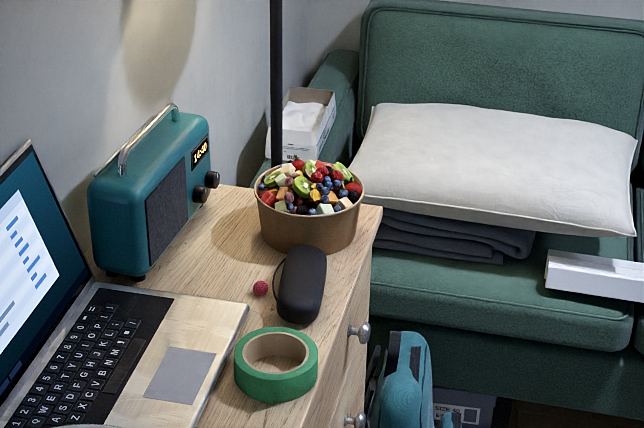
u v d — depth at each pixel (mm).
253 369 1316
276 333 1377
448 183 2219
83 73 1574
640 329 2228
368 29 2660
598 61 2542
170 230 1556
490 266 2329
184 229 1649
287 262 1512
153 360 1359
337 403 1613
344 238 1596
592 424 2525
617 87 2557
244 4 2329
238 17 2299
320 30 2980
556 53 2551
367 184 2251
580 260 2254
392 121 2401
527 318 2253
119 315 1436
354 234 1629
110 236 1482
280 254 1595
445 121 2376
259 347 1380
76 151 1588
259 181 1632
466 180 2216
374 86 2689
